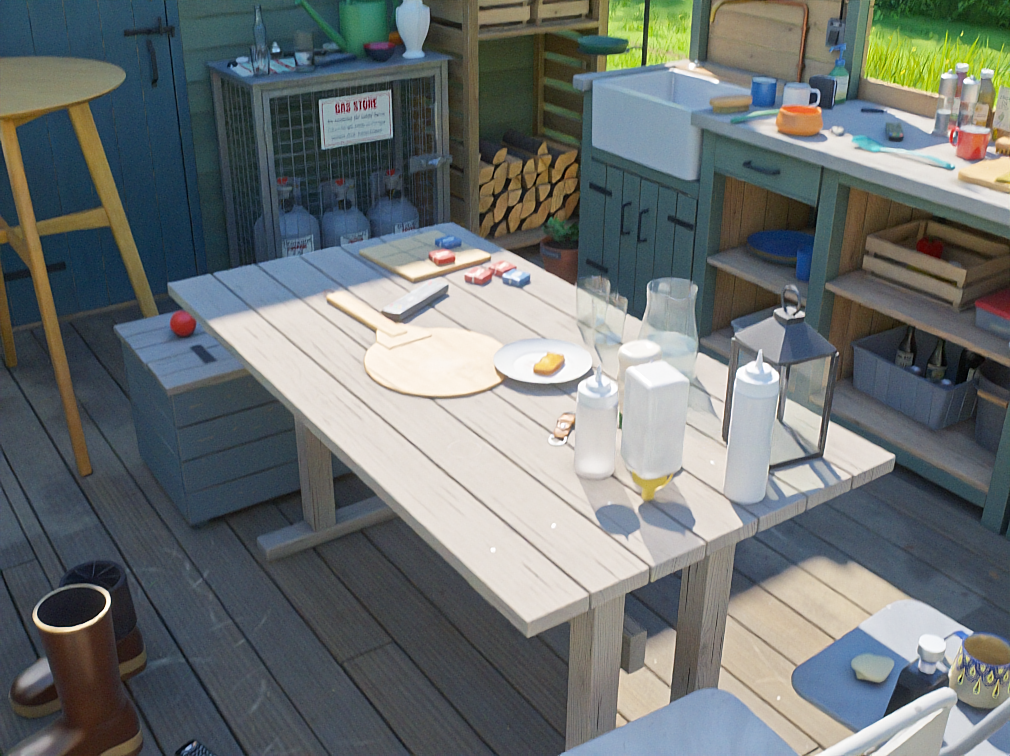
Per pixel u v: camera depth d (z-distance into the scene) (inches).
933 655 65.73
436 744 92.30
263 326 96.45
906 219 136.94
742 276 142.33
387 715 95.25
